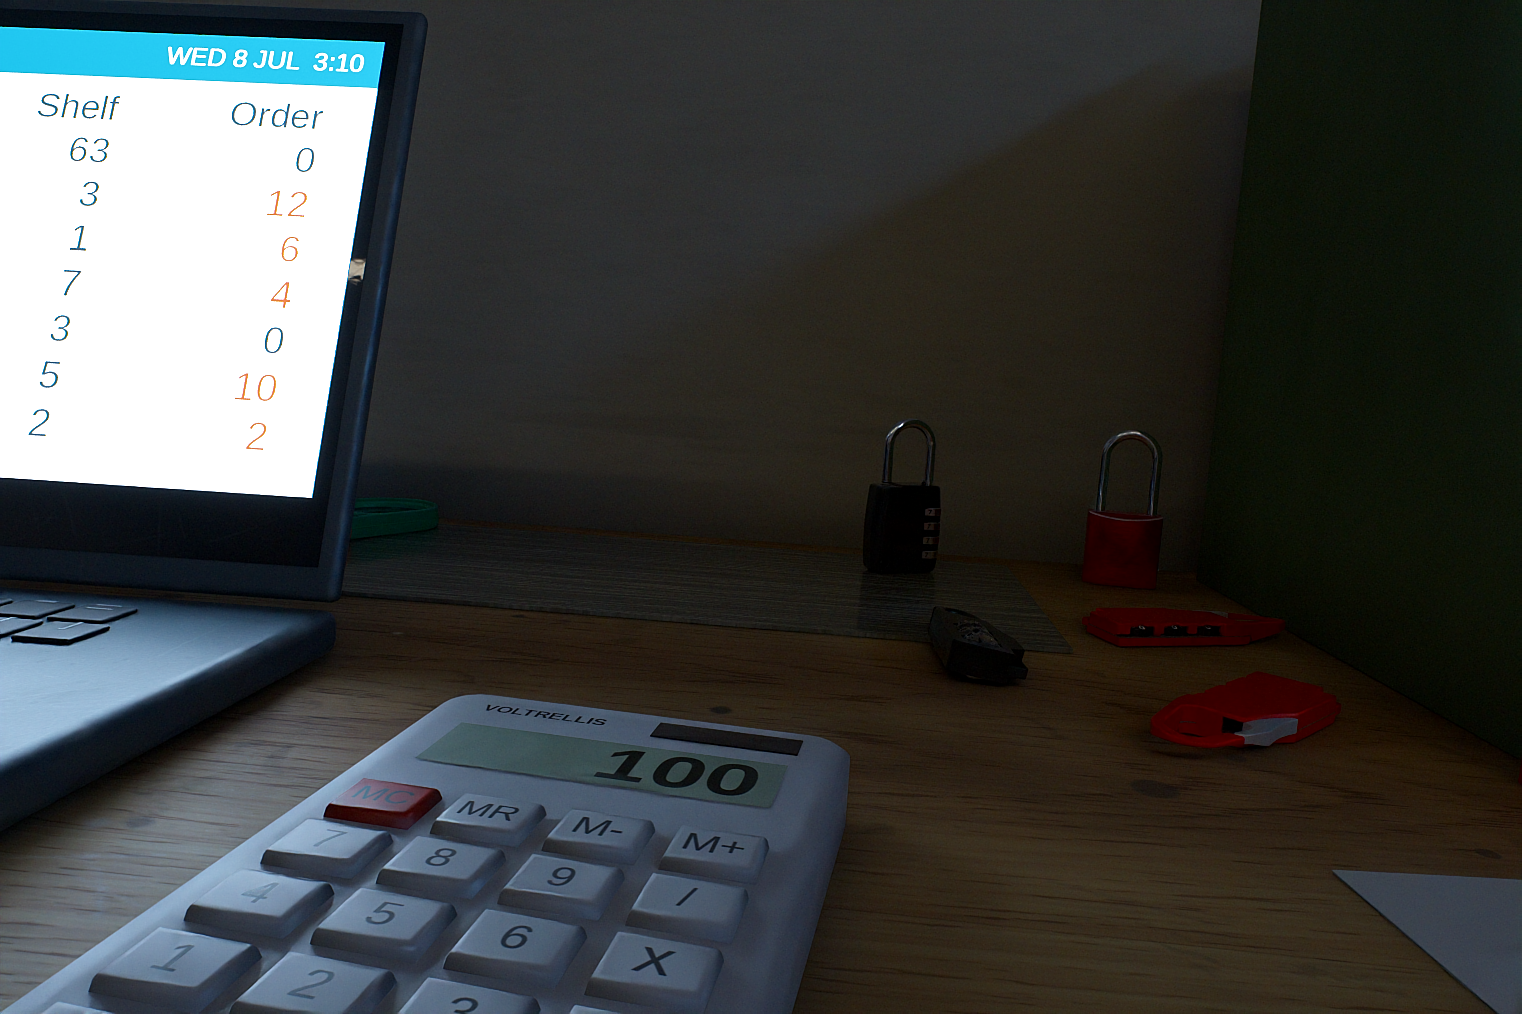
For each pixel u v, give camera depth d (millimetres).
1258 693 323
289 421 341
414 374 642
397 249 633
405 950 146
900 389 613
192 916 153
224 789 232
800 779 210
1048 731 305
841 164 601
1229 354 550
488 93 616
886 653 382
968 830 233
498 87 615
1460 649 334
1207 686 363
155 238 357
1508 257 323
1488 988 180
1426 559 356
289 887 159
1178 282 590
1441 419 353
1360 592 399
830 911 194
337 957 146
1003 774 269
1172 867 221
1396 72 398
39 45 374
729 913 157
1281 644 434
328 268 352
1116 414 602
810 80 597
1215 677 375
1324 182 452
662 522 637
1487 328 331
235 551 334
